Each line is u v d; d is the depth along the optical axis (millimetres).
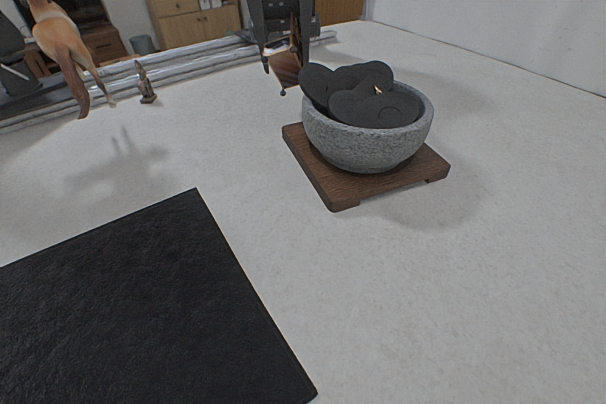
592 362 234
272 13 403
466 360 240
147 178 413
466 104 575
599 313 265
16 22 2257
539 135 496
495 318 266
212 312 270
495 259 313
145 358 239
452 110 555
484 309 272
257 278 300
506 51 752
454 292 286
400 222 353
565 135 498
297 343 254
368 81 412
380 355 246
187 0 2743
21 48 500
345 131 329
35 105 517
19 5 2093
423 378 232
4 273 295
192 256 314
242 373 232
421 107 387
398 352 247
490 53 784
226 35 2134
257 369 235
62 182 410
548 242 328
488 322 263
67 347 243
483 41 784
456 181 406
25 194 392
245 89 619
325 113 446
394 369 237
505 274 299
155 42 3040
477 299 280
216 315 268
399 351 248
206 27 2993
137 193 391
